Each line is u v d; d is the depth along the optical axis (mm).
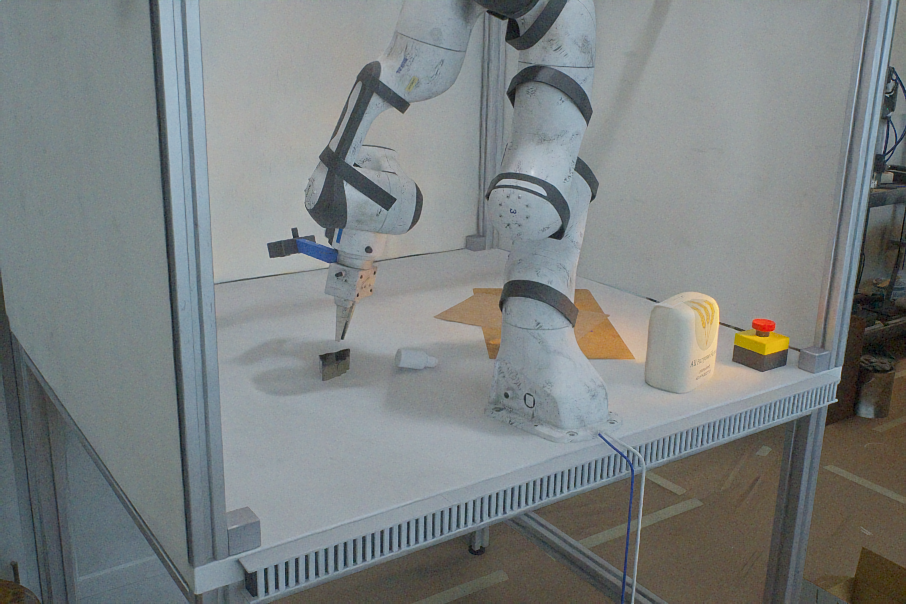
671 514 2961
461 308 1961
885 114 3900
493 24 2308
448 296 2049
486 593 2533
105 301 1124
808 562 2717
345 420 1406
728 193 1850
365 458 1287
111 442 1200
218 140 2029
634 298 2067
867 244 5025
